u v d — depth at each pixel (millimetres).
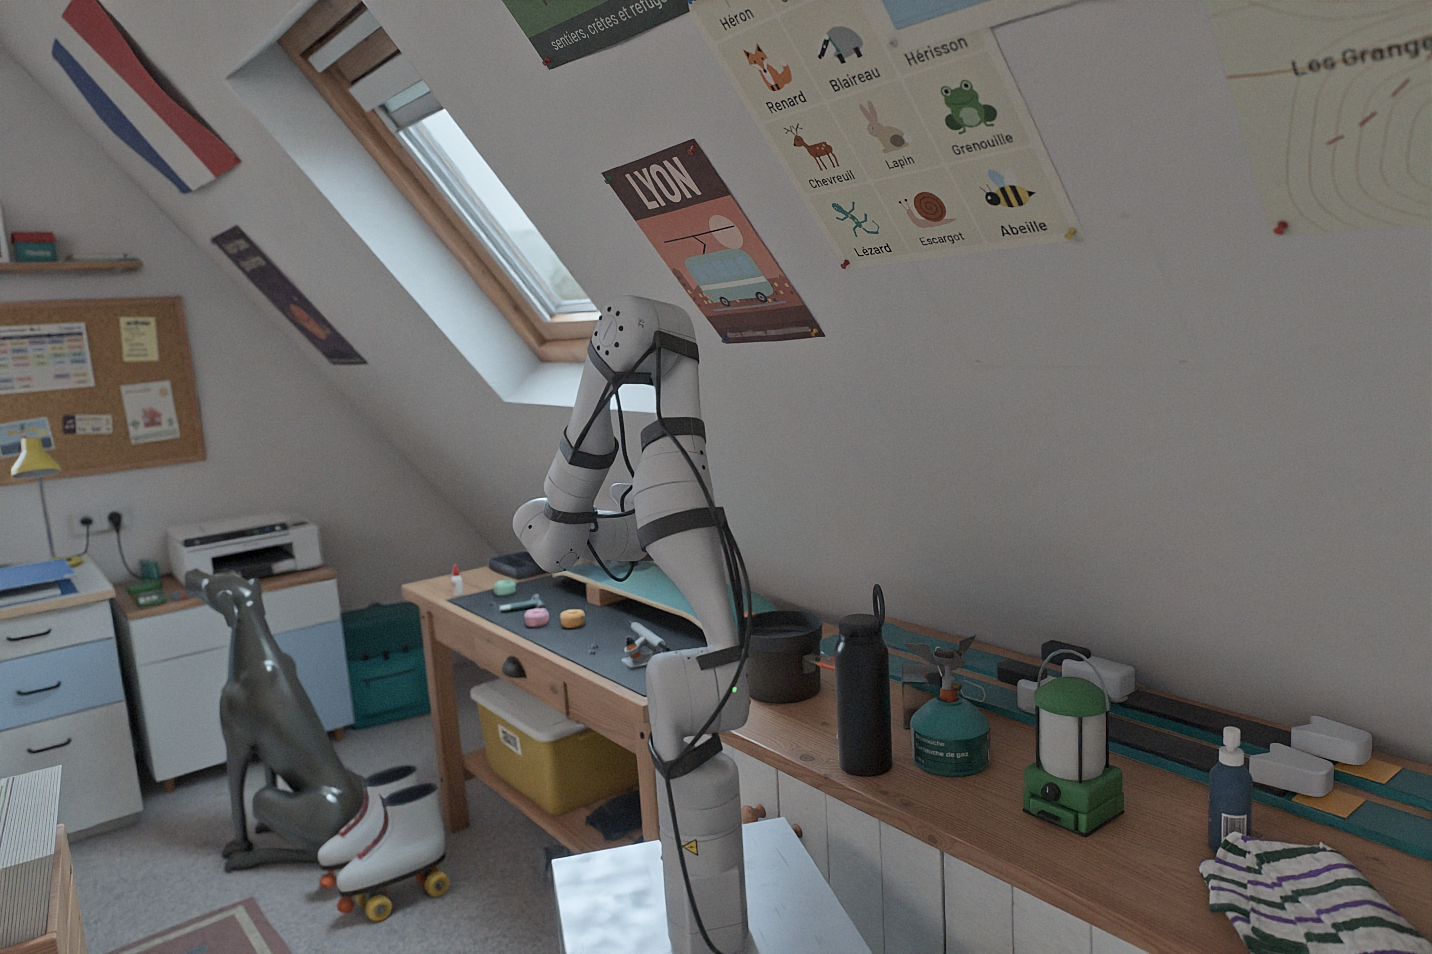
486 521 3919
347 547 3872
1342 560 1163
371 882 2381
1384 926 945
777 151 1232
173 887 2609
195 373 3490
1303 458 1082
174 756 3103
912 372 1409
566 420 2456
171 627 3065
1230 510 1217
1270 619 1329
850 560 2033
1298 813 1206
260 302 3498
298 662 3309
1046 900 1112
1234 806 1112
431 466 3785
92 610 2810
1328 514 1122
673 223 1492
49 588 2806
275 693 2633
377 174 2385
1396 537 1085
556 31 1321
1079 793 1186
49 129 3170
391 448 3943
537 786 2484
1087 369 1185
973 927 1219
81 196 3238
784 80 1134
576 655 2055
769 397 1724
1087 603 1587
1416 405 946
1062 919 1109
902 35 988
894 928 1333
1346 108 783
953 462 1519
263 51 2208
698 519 1085
